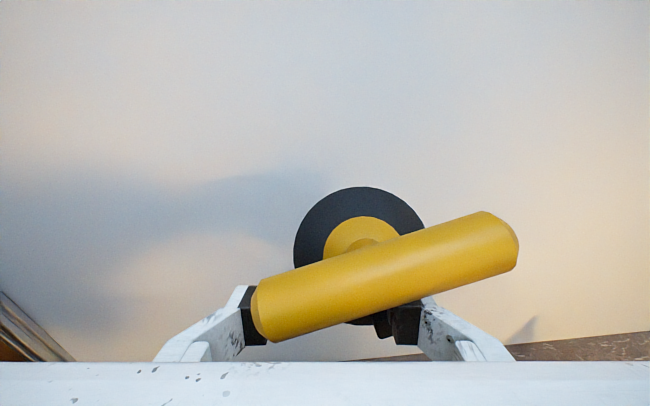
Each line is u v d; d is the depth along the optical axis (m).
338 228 0.136
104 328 0.307
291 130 0.197
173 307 0.296
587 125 0.213
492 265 0.080
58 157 0.195
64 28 0.154
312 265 0.090
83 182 0.207
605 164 0.235
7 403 0.055
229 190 0.221
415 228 0.142
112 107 0.179
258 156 0.206
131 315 0.298
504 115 0.203
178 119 0.187
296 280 0.085
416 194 0.237
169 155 0.200
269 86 0.180
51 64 0.163
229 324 0.092
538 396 0.054
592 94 0.199
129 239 0.240
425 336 0.095
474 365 0.062
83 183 0.208
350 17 0.162
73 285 0.266
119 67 0.167
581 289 0.336
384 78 0.182
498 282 0.316
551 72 0.188
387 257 0.083
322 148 0.207
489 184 0.237
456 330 0.082
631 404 0.052
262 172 0.214
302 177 0.219
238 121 0.191
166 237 0.242
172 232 0.240
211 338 0.086
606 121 0.212
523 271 0.308
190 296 0.288
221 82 0.176
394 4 0.160
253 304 0.085
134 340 0.324
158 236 0.241
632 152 0.230
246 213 0.235
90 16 0.152
